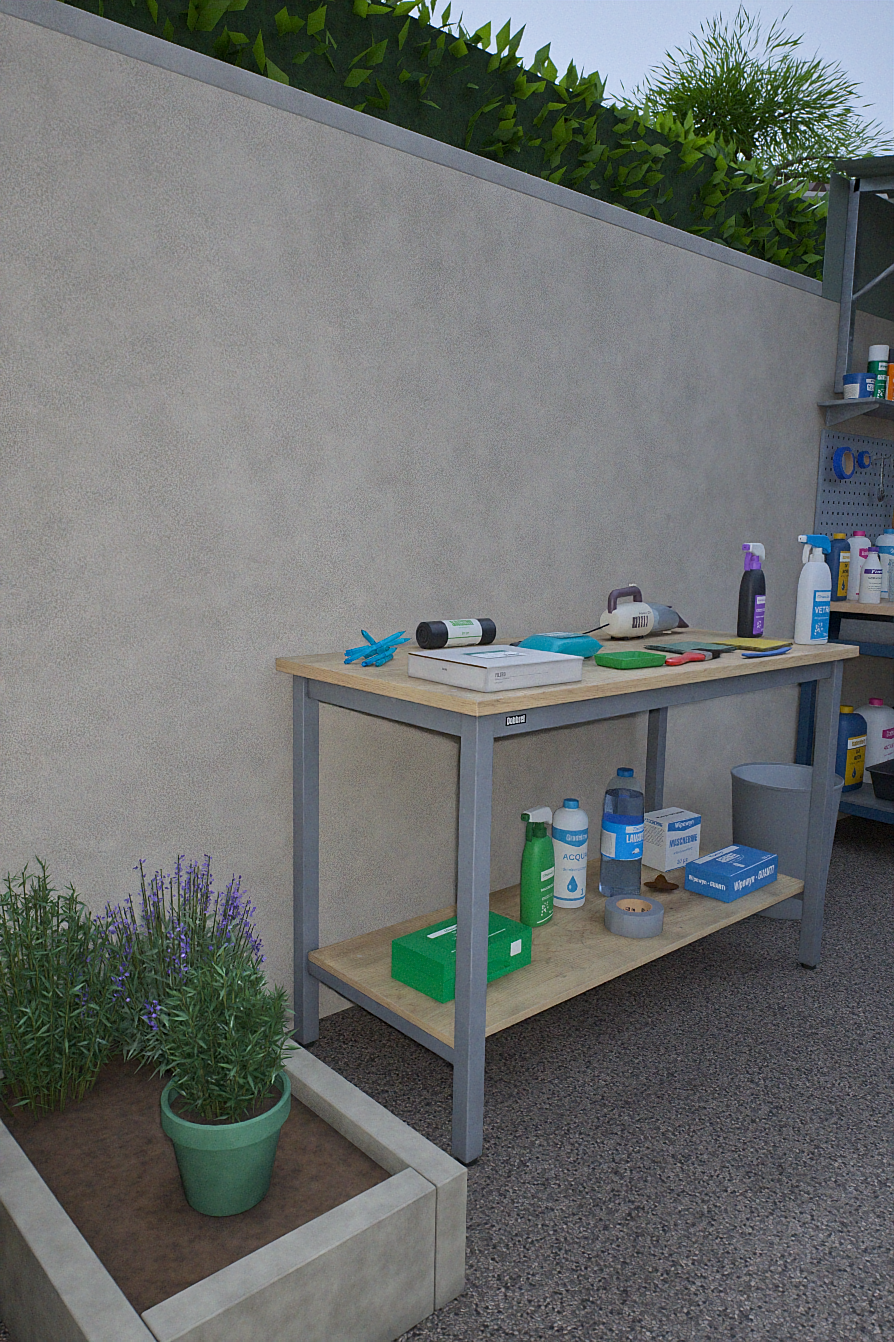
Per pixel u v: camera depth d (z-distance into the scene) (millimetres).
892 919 2842
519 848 2588
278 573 1992
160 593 1827
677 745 3021
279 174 1886
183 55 1733
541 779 2614
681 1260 1497
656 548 2829
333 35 2465
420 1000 1845
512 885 2587
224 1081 1353
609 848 2359
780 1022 2231
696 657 2040
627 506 2717
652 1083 1974
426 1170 1389
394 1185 1356
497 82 2840
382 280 2076
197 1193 1337
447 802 2391
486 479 2347
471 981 1646
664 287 2709
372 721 2203
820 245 4123
